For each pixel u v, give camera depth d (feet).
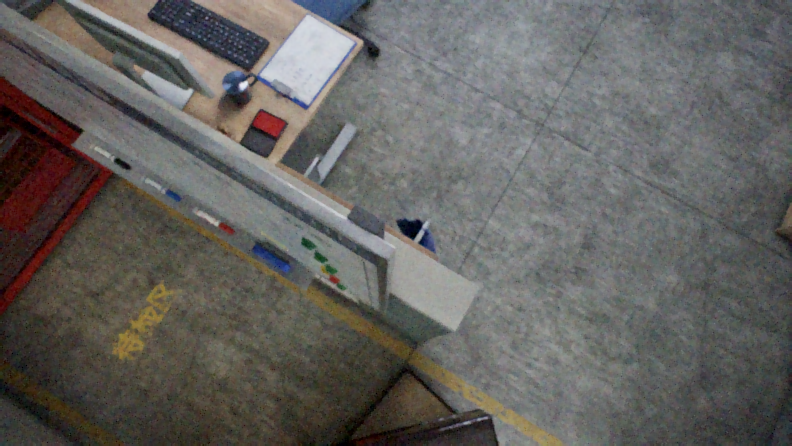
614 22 9.134
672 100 8.789
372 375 7.596
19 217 7.494
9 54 2.879
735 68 8.964
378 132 8.530
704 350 7.790
